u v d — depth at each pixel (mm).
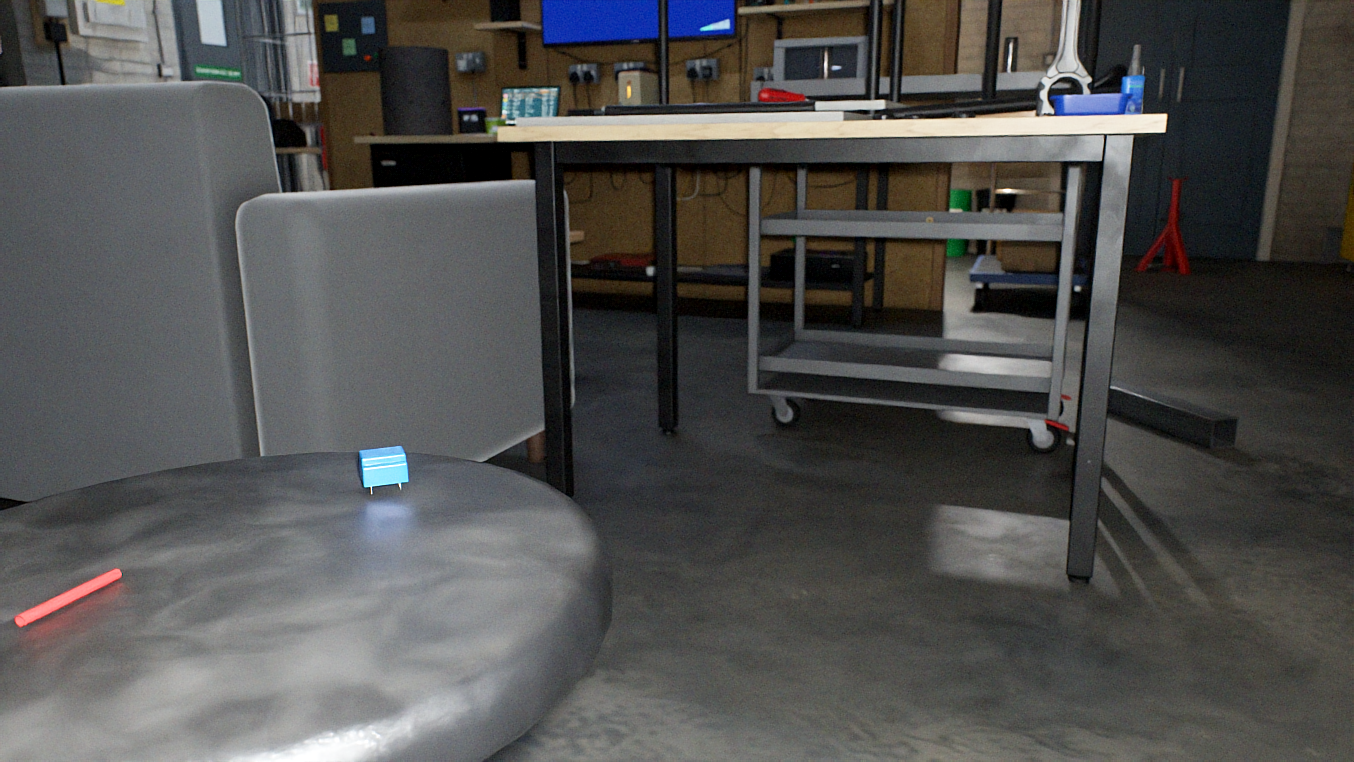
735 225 4566
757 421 2585
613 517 1919
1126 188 1466
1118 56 6094
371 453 528
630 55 4584
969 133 1470
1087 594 1580
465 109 4711
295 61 7505
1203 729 1218
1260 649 1409
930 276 4282
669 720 1238
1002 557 1722
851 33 4192
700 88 4491
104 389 1640
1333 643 1426
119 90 1503
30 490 1767
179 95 1452
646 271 4332
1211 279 5219
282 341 1499
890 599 1564
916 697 1287
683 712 1255
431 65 4515
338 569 430
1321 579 1634
